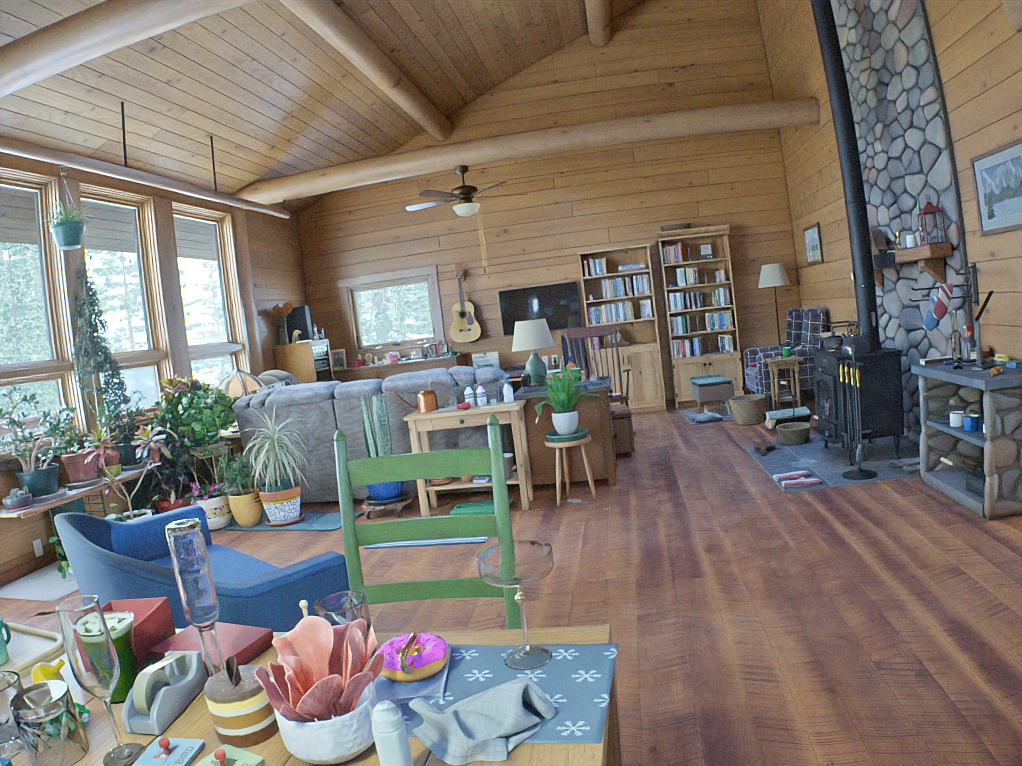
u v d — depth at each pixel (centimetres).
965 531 282.3
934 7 331.1
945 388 358.3
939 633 201.5
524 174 795.3
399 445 484.5
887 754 149.0
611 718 101.0
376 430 455.4
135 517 431.2
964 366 332.2
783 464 459.3
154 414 478.7
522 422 452.2
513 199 800.7
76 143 443.7
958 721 153.4
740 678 202.6
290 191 676.2
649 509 402.6
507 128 792.1
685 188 768.2
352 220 834.5
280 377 661.1
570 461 471.5
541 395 439.0
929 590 234.2
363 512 477.0
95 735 75.5
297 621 185.6
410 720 78.1
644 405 771.6
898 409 420.2
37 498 372.5
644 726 185.4
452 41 626.7
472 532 155.8
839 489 383.2
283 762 70.3
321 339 789.6
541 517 415.5
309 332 783.0
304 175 671.0
